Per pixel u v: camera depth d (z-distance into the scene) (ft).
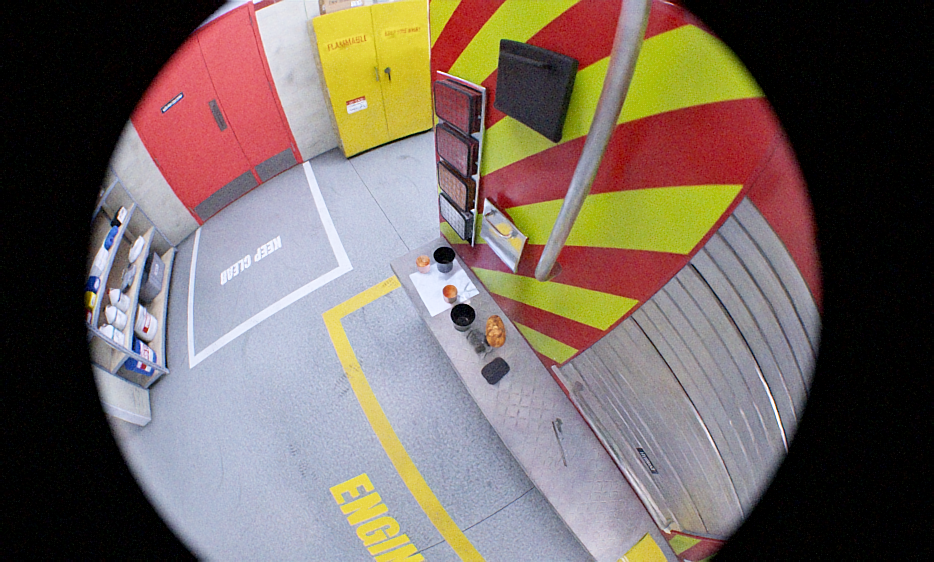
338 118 6.786
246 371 4.656
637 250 1.257
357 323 5.307
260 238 6.594
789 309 0.506
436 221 6.690
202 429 3.801
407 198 7.155
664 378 1.474
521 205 2.033
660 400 1.569
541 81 1.071
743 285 0.768
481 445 4.167
